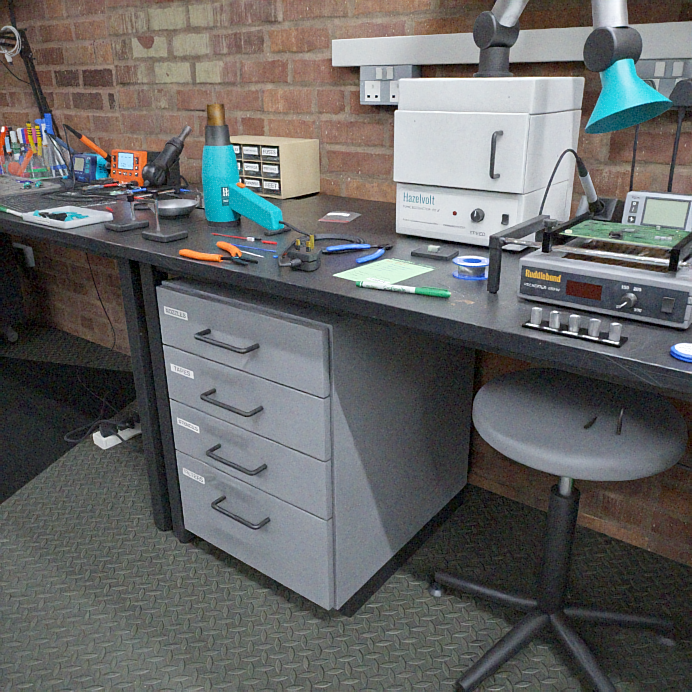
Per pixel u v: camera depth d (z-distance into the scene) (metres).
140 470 1.885
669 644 1.286
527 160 1.101
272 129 1.860
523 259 0.900
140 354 1.443
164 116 2.117
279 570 1.349
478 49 1.397
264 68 1.811
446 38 1.432
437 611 1.377
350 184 1.752
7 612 1.385
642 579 1.459
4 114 2.703
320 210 1.570
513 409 1.099
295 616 1.368
